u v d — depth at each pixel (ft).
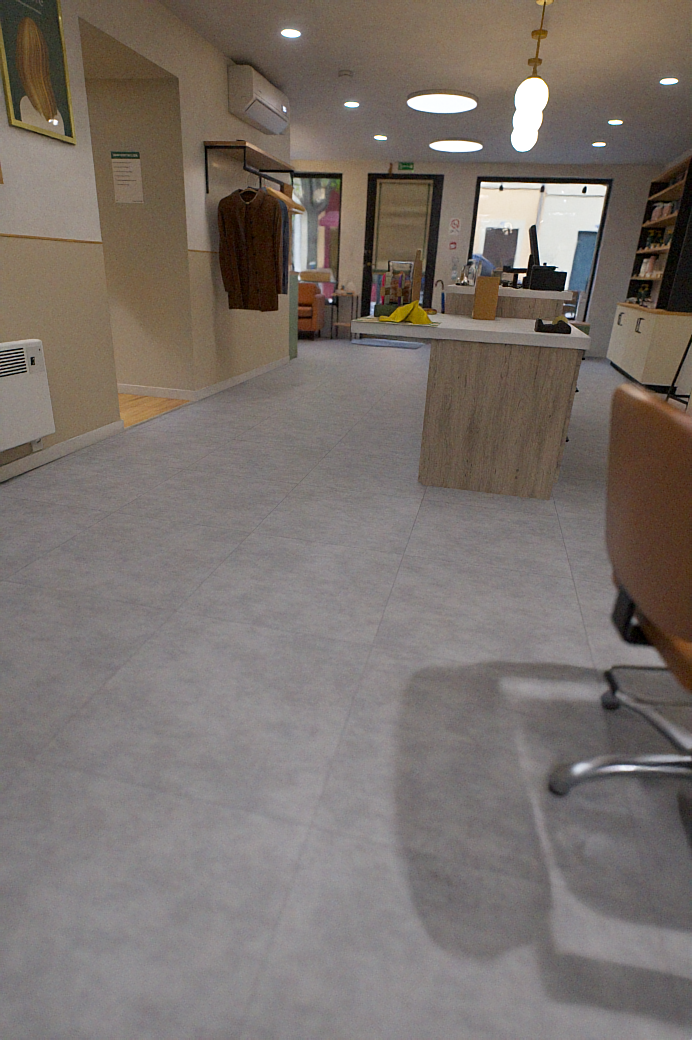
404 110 17.509
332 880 3.317
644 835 3.685
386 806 3.792
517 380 8.618
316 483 9.374
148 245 13.309
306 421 13.080
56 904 3.123
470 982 2.873
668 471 2.732
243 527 7.682
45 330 9.264
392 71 14.130
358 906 3.189
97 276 10.294
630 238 24.804
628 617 3.362
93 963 2.871
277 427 12.478
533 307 11.032
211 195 13.852
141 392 14.679
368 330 8.791
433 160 25.088
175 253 13.237
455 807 3.810
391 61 13.457
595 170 24.208
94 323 10.382
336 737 4.328
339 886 3.287
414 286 9.554
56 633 5.347
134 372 14.559
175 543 7.155
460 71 13.885
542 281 10.905
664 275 18.593
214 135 13.616
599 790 3.993
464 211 25.837
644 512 3.008
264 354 18.456
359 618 5.815
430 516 8.333
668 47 11.851
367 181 26.253
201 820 3.633
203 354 14.506
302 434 12.056
